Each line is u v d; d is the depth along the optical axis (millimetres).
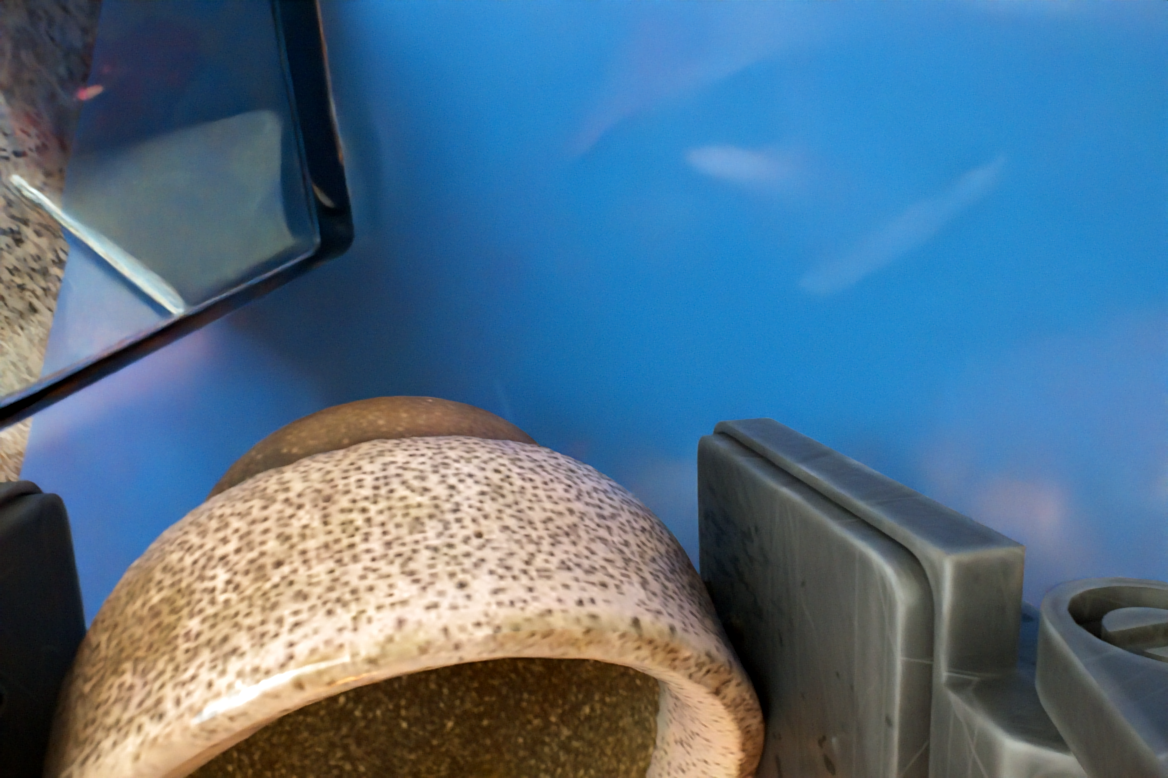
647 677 82
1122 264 76
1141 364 80
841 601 55
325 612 50
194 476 162
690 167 89
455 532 56
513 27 90
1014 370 85
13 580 63
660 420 107
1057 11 69
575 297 103
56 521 70
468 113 97
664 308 99
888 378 91
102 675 55
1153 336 78
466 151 100
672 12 82
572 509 63
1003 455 90
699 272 95
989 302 83
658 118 88
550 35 88
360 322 122
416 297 115
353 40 99
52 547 69
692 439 107
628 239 96
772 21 79
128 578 61
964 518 52
